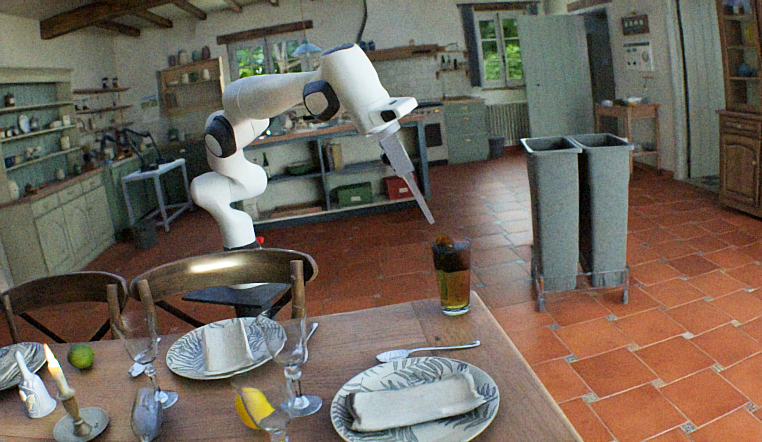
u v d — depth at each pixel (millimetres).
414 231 4350
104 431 753
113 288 1242
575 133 6828
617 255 2438
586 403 1780
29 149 4014
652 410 1624
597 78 7048
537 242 2563
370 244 4160
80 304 3515
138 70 6961
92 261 4710
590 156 2329
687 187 4492
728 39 3314
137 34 6691
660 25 4549
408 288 3185
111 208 5383
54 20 4506
